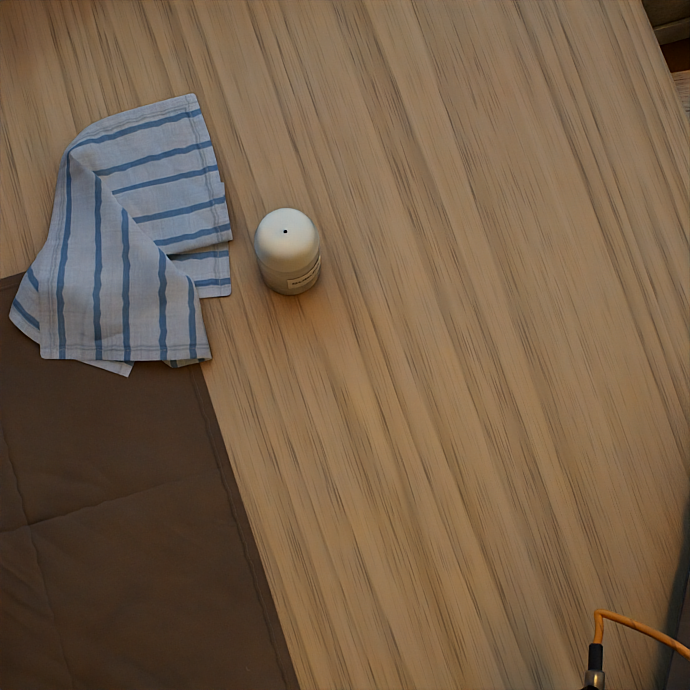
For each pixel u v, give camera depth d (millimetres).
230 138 997
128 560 933
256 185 989
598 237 983
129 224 955
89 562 932
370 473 947
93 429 951
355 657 921
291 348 965
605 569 934
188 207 980
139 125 998
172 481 944
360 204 987
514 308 971
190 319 952
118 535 936
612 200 988
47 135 997
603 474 947
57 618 924
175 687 915
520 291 974
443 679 918
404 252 980
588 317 970
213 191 980
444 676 918
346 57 1011
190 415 954
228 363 962
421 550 936
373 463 948
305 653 921
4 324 967
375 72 1008
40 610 925
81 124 999
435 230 983
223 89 1005
